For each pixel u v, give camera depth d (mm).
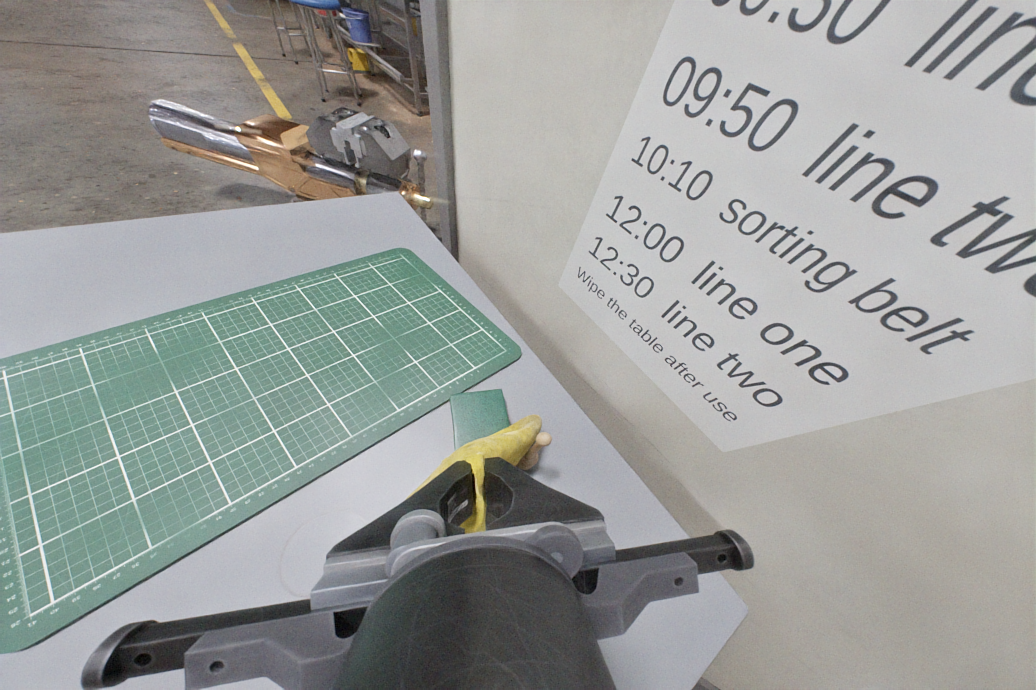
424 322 404
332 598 83
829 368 207
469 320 419
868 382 193
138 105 2001
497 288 593
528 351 408
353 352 359
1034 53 112
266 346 345
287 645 71
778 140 178
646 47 212
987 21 116
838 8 142
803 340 212
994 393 154
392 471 292
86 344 313
